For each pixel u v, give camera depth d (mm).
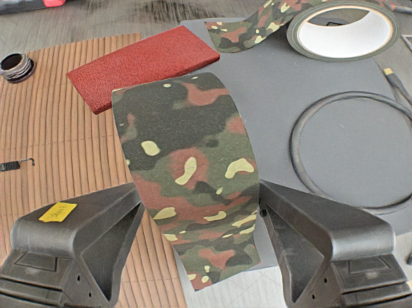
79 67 203
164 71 203
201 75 129
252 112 203
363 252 67
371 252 67
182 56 208
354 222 75
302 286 92
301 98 209
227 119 110
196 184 110
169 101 113
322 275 71
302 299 81
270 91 210
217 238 155
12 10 242
